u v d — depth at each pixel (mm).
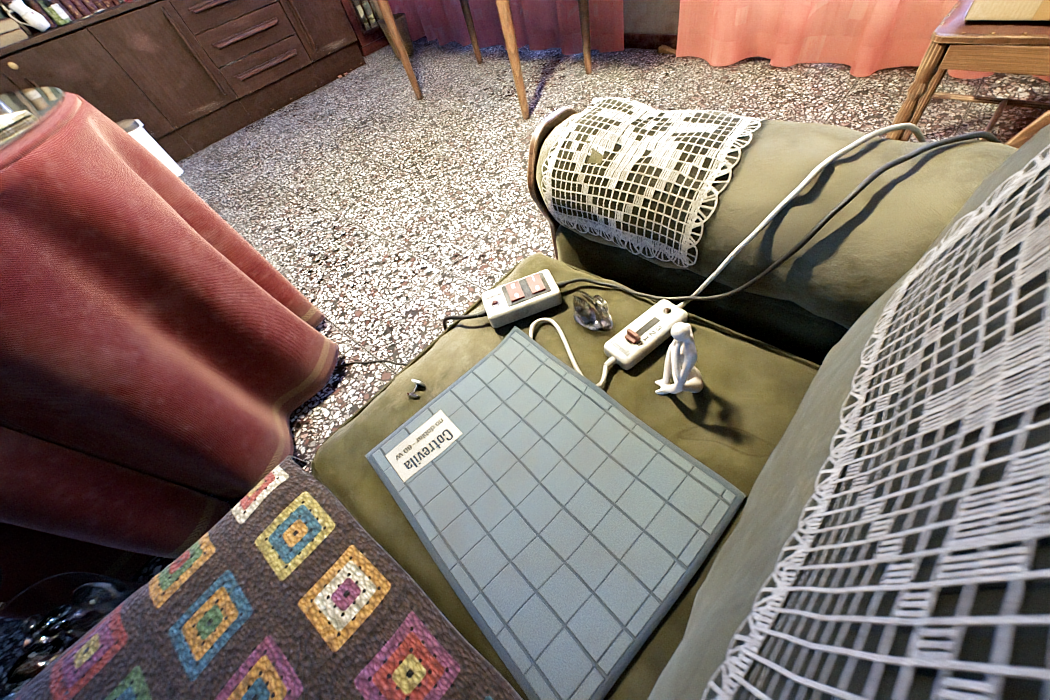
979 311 171
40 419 670
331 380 1221
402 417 552
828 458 232
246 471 919
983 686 78
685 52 2087
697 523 400
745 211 448
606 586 383
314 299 1482
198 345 891
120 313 733
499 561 413
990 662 83
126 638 438
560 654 357
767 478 333
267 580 447
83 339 661
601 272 703
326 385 1213
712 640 223
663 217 507
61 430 698
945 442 142
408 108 2477
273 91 2887
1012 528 99
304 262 1646
